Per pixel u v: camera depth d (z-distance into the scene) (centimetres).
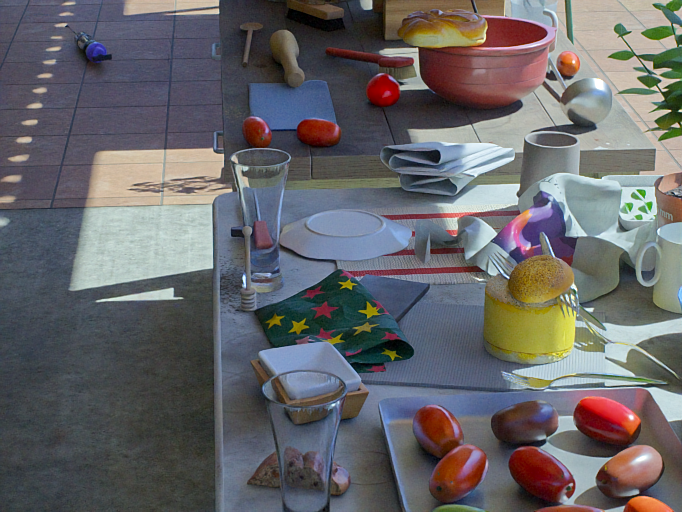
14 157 523.1
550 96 308.0
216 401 193.6
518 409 181.2
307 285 225.1
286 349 194.6
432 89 300.0
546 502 171.2
